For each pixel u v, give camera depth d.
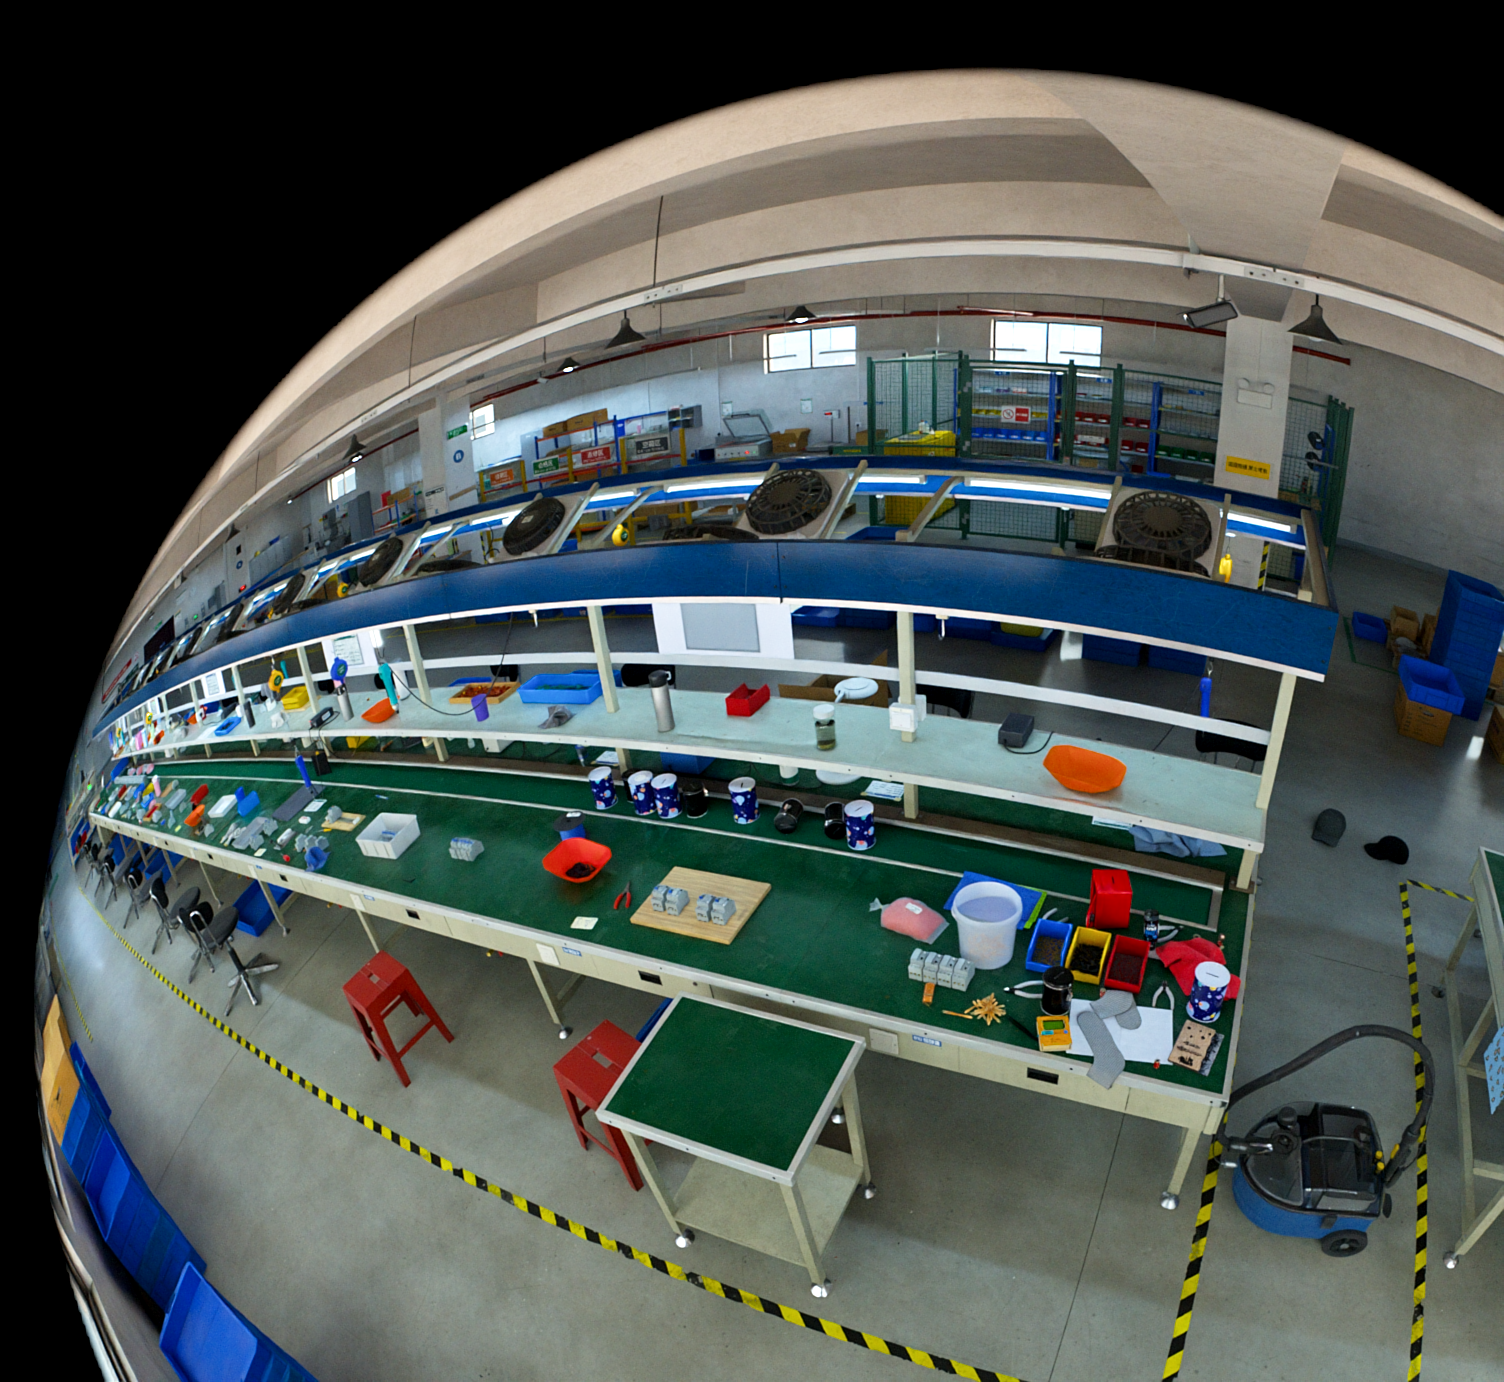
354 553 3.358
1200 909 2.866
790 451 10.164
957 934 2.749
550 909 2.830
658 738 2.992
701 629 2.842
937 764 2.823
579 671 4.856
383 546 3.092
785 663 2.865
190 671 2.709
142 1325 1.702
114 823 4.229
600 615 2.867
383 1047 3.032
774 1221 2.668
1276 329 4.359
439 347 2.620
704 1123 2.226
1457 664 5.594
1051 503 2.728
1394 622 6.673
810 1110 2.267
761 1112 2.257
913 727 2.835
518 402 10.310
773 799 3.264
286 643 2.416
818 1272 2.586
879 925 2.773
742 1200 2.716
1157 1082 2.353
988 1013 2.509
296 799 3.588
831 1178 2.788
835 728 3.003
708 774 3.431
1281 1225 2.717
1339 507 6.881
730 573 1.906
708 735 2.991
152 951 3.805
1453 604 5.418
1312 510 2.400
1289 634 1.651
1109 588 1.706
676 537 2.276
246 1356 1.607
